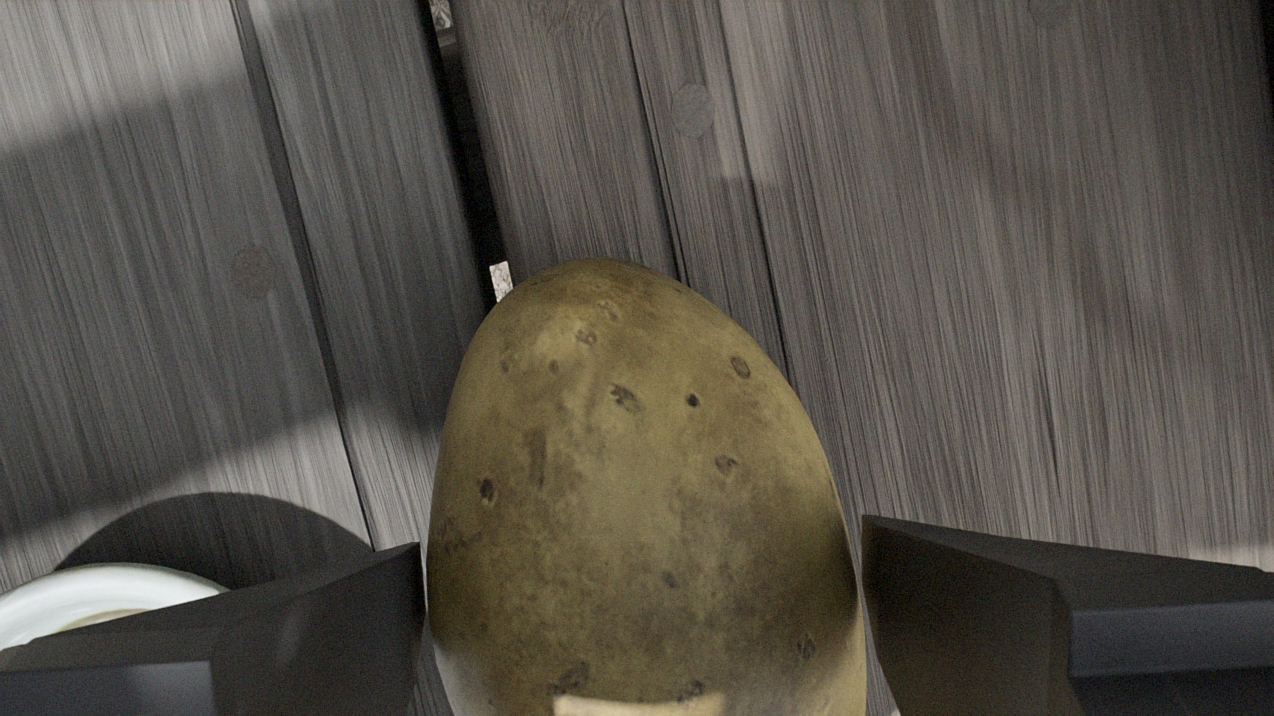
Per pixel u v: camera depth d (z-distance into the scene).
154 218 0.248
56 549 0.258
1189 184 0.252
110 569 0.236
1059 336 0.257
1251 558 0.266
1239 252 0.255
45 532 0.258
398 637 0.202
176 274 0.250
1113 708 0.133
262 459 0.256
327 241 0.249
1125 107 0.249
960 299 0.255
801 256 0.253
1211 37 0.247
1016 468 0.261
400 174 0.248
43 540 0.258
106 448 0.255
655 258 0.252
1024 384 0.258
